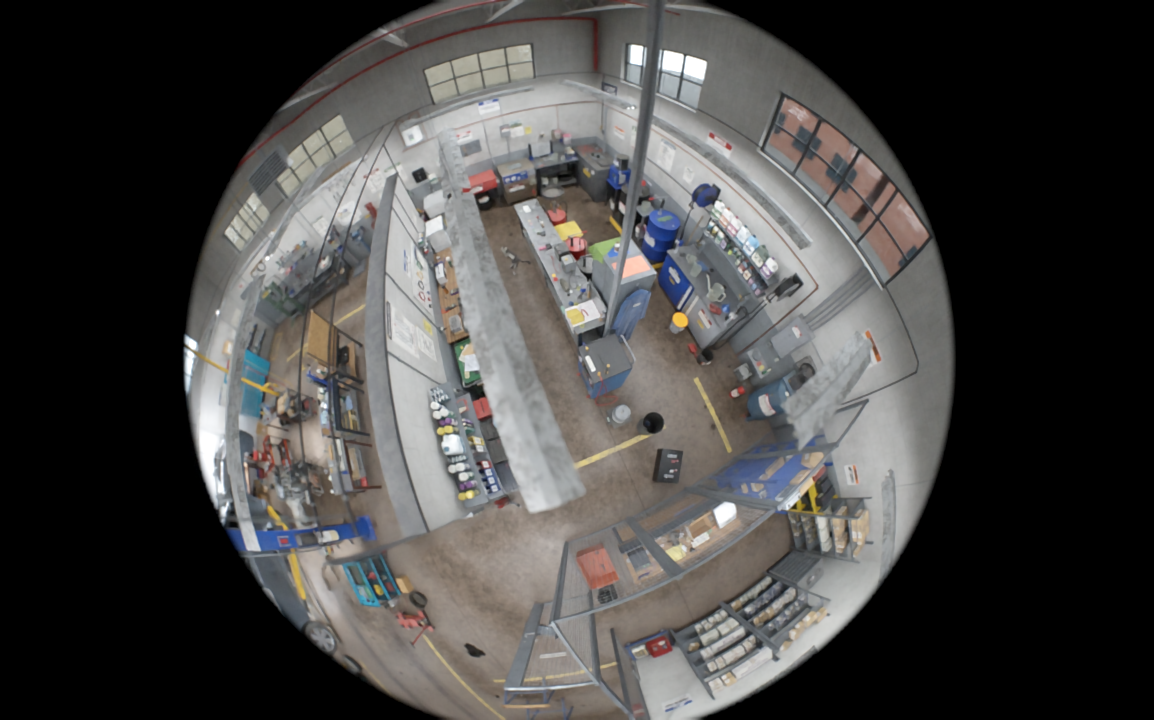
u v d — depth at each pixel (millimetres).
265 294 3644
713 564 3009
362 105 2129
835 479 2284
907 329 987
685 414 3957
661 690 1285
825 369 1061
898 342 1146
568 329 4532
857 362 984
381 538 3221
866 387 1710
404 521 1321
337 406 3272
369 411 4084
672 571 1453
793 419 951
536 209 4473
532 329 4553
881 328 1363
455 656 2288
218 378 2356
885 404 1410
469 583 3029
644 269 2760
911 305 870
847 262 1588
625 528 3144
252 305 1058
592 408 4051
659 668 1851
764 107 1406
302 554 2707
